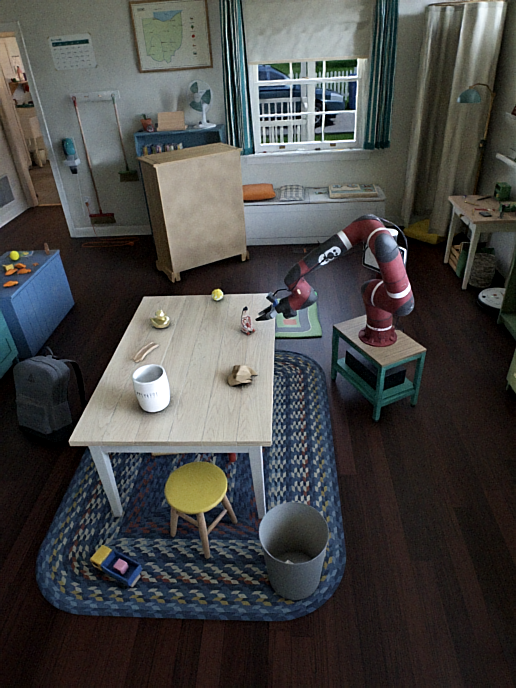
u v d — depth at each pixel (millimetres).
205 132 4647
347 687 1532
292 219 4664
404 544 1956
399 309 2175
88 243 5160
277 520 1828
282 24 4092
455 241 4637
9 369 3199
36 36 4258
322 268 4273
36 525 2133
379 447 2420
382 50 4092
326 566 1889
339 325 2681
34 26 4213
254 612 1754
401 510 2096
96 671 1612
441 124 4479
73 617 1774
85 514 2164
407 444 2426
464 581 1807
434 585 1802
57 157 4876
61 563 1962
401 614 1719
